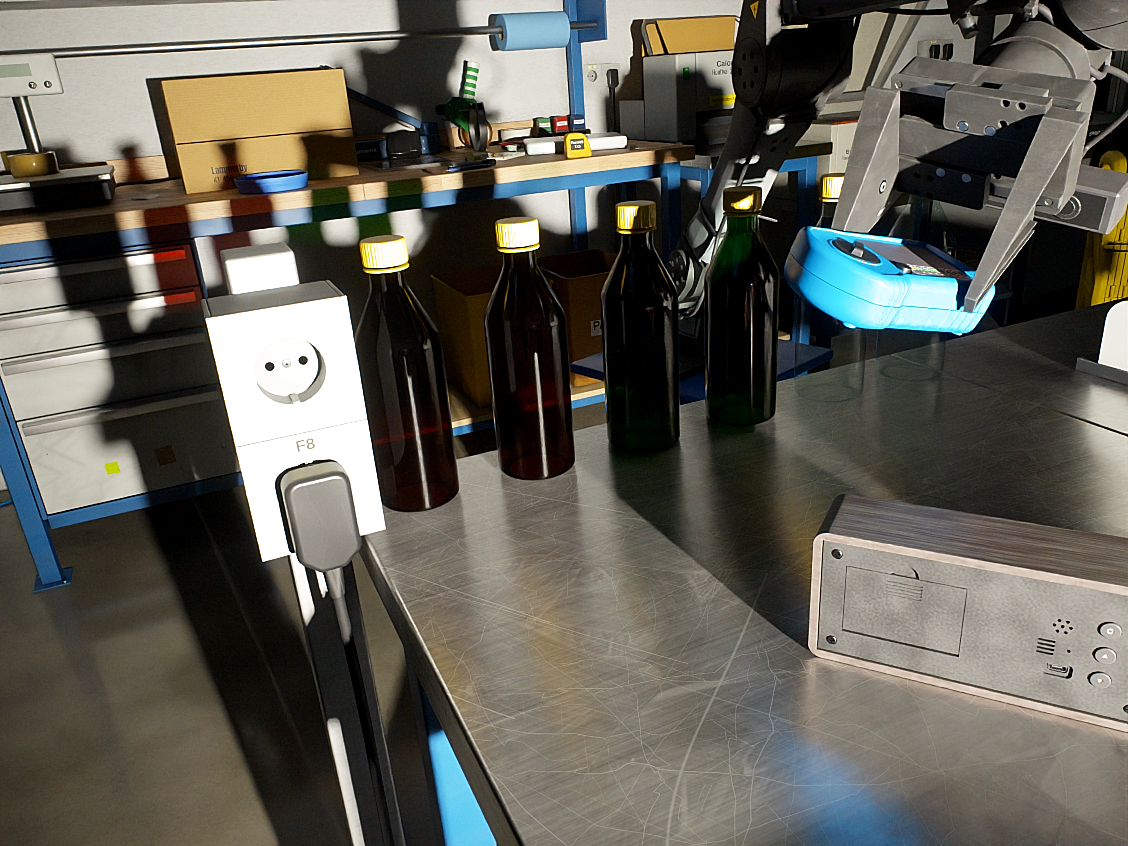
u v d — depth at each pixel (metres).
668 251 2.656
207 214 2.038
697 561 0.531
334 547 0.508
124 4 2.390
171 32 2.559
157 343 2.095
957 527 0.408
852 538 0.406
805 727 0.395
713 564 0.527
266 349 0.495
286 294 0.500
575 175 2.443
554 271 3.014
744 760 0.379
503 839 0.375
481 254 3.184
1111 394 0.729
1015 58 0.477
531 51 3.019
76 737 1.674
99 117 2.553
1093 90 0.441
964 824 0.340
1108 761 0.365
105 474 2.175
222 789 1.524
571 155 2.403
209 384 2.222
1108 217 0.534
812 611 0.431
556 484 0.642
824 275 0.443
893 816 0.346
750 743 0.388
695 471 0.647
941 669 0.411
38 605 2.125
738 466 0.649
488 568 0.540
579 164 2.387
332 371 0.497
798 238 0.465
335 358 0.496
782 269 3.789
